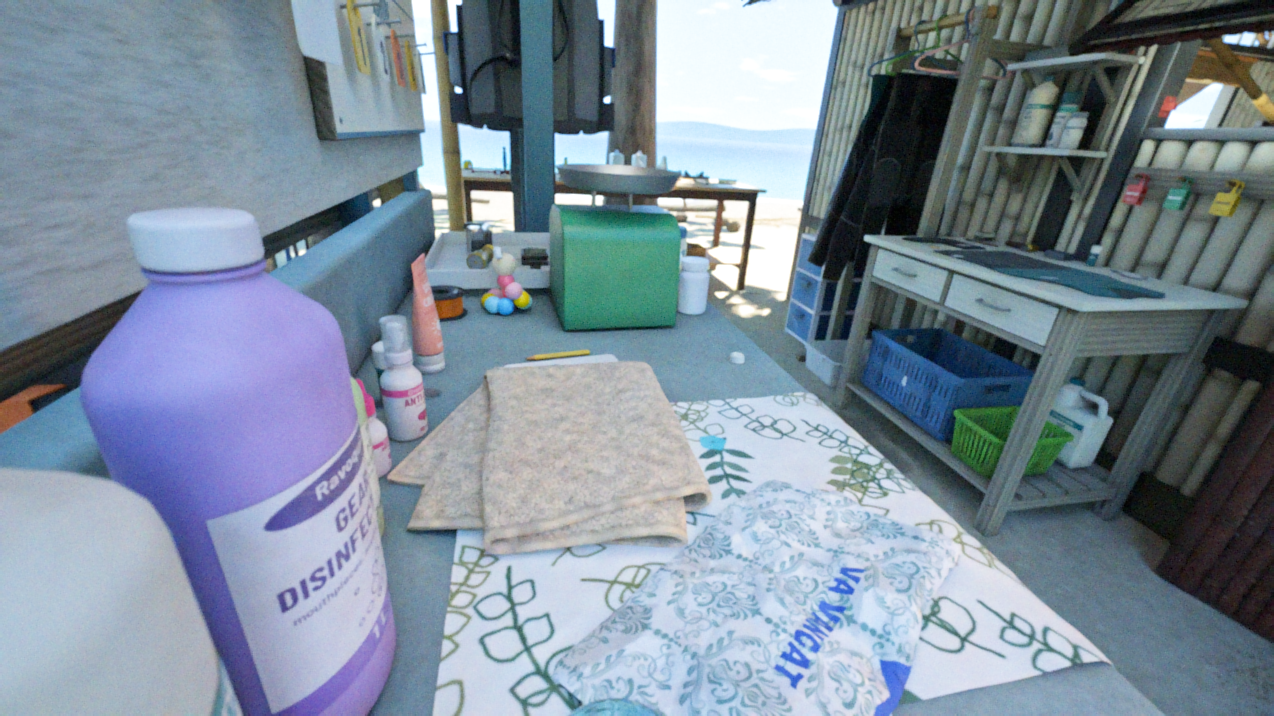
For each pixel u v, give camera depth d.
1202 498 1.433
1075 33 1.907
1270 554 1.329
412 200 1.002
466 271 0.893
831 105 3.416
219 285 0.181
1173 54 1.640
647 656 0.289
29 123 0.221
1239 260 1.510
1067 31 1.917
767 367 0.712
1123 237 1.796
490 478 0.396
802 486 0.441
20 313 0.214
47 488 0.106
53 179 0.231
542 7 1.149
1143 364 1.772
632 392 0.525
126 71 0.277
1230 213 1.482
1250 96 1.416
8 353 0.446
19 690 0.083
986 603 0.355
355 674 0.248
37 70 0.226
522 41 1.166
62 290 0.234
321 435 0.206
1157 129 1.685
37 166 0.224
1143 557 1.616
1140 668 1.258
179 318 0.172
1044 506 1.669
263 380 0.179
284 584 0.203
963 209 2.427
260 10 0.427
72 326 0.509
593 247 0.748
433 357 0.621
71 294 0.238
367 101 0.660
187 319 0.172
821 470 0.491
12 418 0.776
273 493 0.190
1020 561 1.564
